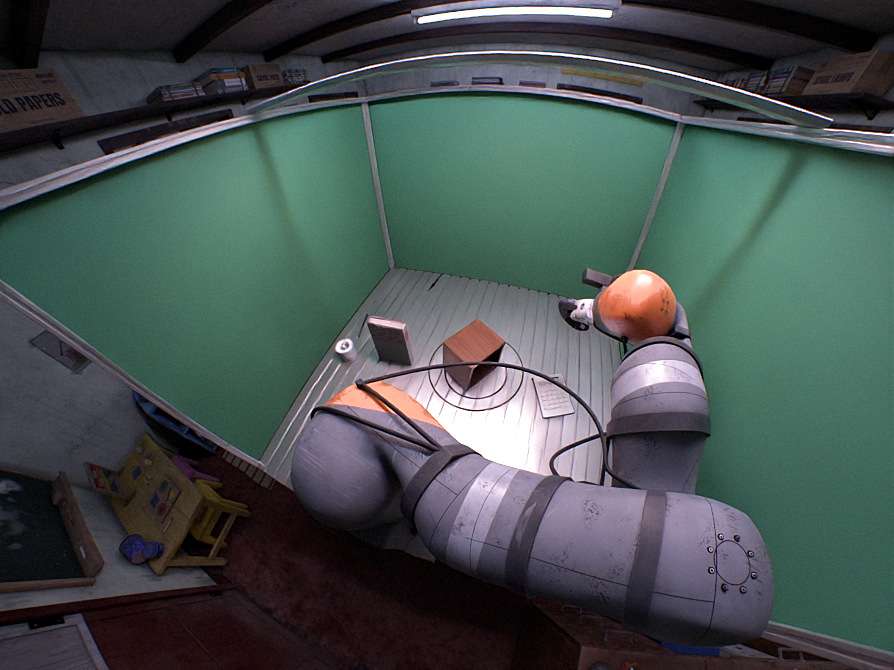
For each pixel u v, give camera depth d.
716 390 0.383
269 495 1.404
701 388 0.225
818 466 0.158
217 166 0.408
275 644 0.716
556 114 0.656
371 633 0.908
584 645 0.450
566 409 0.832
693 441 0.207
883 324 0.117
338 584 1.080
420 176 0.989
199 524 1.006
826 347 0.175
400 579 1.125
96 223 0.230
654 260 0.759
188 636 0.505
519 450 0.762
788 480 0.189
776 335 0.255
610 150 0.678
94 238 0.233
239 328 0.611
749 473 0.252
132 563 0.621
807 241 0.203
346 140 0.784
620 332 0.403
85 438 0.792
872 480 0.105
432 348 1.036
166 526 0.792
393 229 1.234
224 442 0.574
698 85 0.204
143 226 0.305
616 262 0.987
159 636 0.436
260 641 0.686
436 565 1.183
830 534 0.124
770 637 0.125
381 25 1.195
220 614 0.707
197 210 0.404
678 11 0.600
